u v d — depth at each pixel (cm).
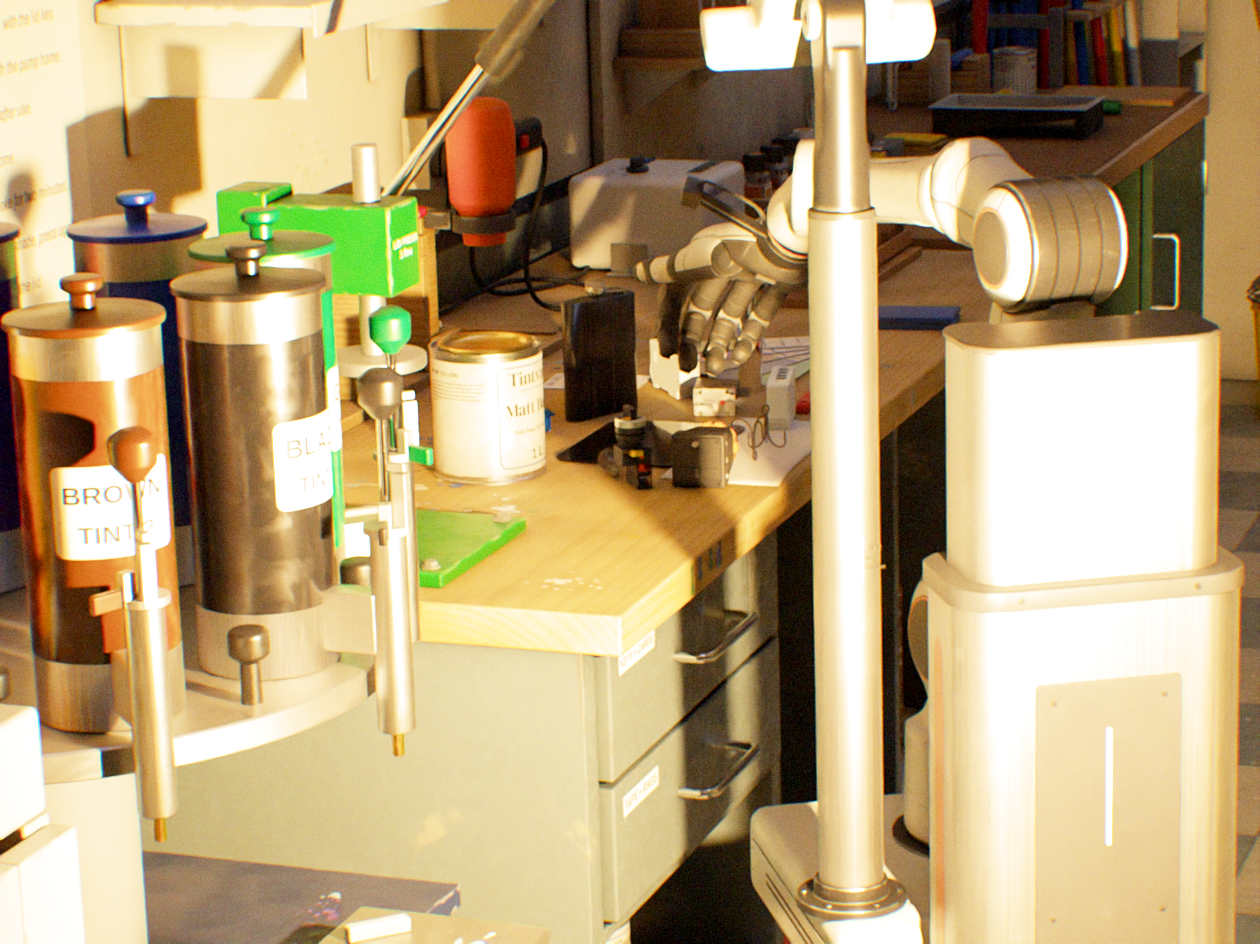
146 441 219.3
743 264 304.8
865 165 249.5
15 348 225.2
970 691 245.9
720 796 315.1
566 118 451.2
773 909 280.6
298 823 295.1
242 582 238.4
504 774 286.5
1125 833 249.6
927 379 366.8
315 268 250.0
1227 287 757.8
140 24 327.2
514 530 302.6
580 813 284.9
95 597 220.1
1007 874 248.8
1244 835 476.6
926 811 274.6
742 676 319.3
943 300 404.7
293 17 321.1
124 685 226.0
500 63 289.1
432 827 290.3
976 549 245.2
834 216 249.2
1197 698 248.3
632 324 349.9
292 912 269.3
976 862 249.0
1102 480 244.3
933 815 254.9
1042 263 252.4
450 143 376.5
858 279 250.6
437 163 400.0
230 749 231.3
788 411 339.2
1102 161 505.6
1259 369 721.0
